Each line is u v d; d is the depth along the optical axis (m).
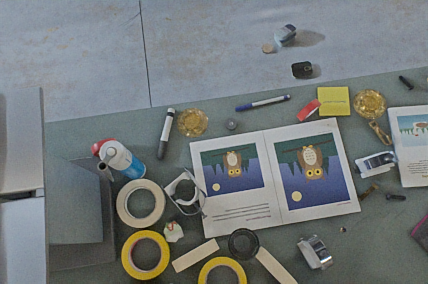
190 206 0.956
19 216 0.605
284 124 0.995
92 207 0.871
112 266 0.930
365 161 0.885
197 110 1.014
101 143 0.938
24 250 0.593
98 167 0.762
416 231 0.914
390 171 0.954
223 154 0.974
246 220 0.933
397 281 0.895
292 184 0.952
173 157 0.988
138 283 0.918
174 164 0.983
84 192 0.834
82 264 0.906
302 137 0.979
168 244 0.937
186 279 0.916
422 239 0.907
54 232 0.663
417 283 0.892
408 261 0.904
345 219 0.932
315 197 0.942
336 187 0.946
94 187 0.905
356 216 0.933
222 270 0.917
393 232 0.920
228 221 0.933
